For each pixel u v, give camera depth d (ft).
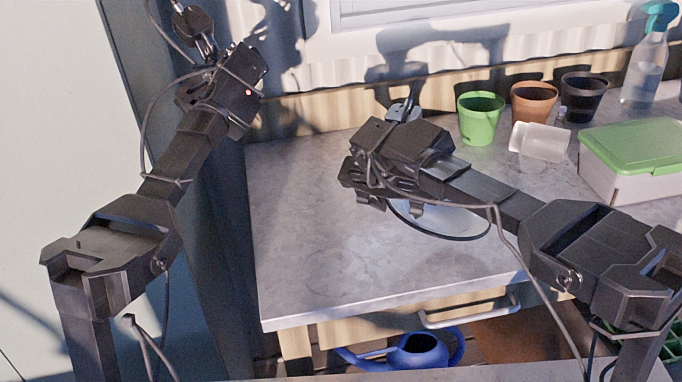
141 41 2.631
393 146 1.954
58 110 2.176
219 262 4.162
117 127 2.275
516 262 2.788
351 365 4.857
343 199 3.315
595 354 4.464
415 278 2.742
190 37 2.330
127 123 2.273
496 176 3.411
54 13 1.946
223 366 3.494
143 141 1.858
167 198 1.774
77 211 2.494
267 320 2.584
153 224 1.685
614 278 1.292
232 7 3.429
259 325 5.354
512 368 2.762
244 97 2.093
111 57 2.088
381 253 2.906
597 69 4.132
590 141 3.103
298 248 2.979
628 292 1.257
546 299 1.700
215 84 2.171
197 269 3.120
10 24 1.937
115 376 1.674
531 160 3.532
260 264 2.895
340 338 2.891
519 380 2.704
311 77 3.831
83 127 2.243
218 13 3.394
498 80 4.013
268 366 5.747
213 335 3.315
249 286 4.981
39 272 2.670
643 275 1.291
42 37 1.989
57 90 2.124
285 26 3.567
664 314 1.306
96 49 2.057
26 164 2.294
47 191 2.396
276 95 3.845
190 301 3.013
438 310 2.913
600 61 4.091
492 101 3.726
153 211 1.717
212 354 3.343
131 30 2.448
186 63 3.567
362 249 2.941
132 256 1.543
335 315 2.660
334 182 3.467
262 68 2.204
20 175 2.320
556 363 2.769
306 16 3.511
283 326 2.632
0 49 1.983
